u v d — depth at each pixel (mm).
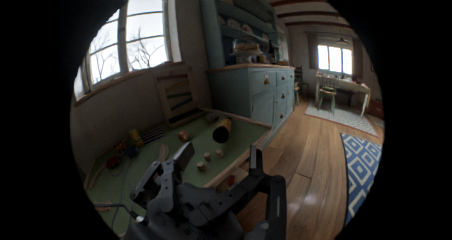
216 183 285
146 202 64
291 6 1089
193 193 72
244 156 360
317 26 1550
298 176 733
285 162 912
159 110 717
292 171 798
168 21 626
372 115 1067
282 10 1353
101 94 358
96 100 335
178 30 602
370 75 890
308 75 2644
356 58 1072
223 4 583
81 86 242
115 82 407
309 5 812
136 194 63
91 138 331
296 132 1302
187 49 721
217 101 983
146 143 503
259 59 1278
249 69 629
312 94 2792
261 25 1096
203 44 800
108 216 102
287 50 2409
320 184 582
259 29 1259
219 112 728
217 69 778
